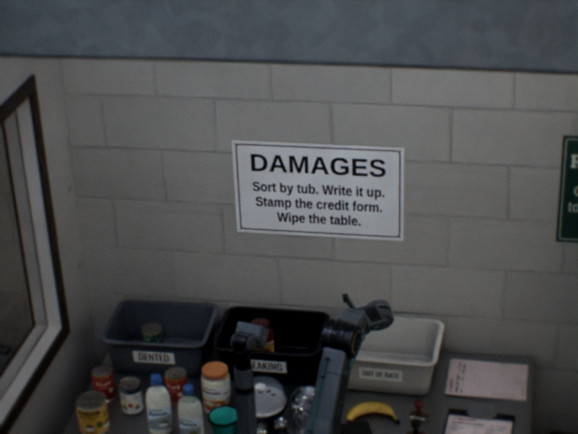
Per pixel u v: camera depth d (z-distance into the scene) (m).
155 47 0.990
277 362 4.225
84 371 4.619
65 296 4.345
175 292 4.556
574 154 4.008
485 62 0.944
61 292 4.304
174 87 4.167
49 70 4.111
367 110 4.077
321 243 4.345
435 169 4.131
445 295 4.351
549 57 0.933
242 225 4.364
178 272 4.513
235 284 4.491
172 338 4.562
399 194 4.194
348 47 0.960
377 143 4.126
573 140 3.986
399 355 4.409
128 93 4.209
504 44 0.935
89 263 4.567
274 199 4.292
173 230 4.433
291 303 4.485
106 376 4.178
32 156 4.045
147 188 4.371
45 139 4.111
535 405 4.499
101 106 4.252
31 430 4.111
